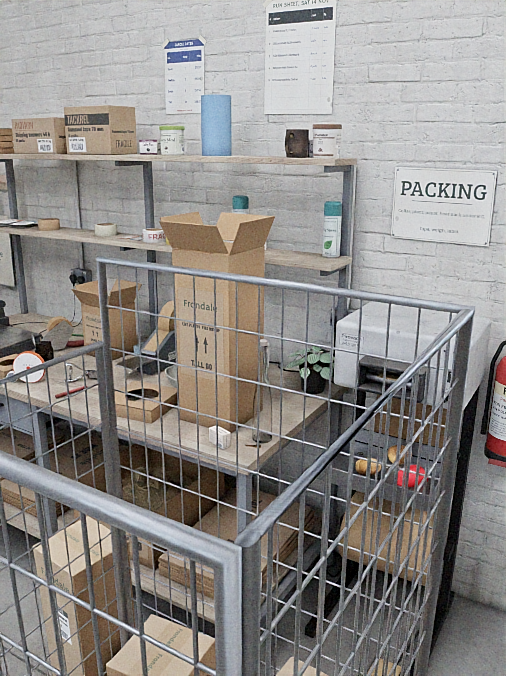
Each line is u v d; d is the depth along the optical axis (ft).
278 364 8.620
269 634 1.468
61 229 9.657
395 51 6.884
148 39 8.571
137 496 8.391
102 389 4.490
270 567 1.406
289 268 8.362
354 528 7.524
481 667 7.124
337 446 1.672
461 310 2.972
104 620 6.303
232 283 6.164
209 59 8.152
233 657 1.277
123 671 3.892
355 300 7.973
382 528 7.385
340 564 8.966
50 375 8.228
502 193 6.695
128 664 3.947
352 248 7.804
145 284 9.817
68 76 9.526
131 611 5.231
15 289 11.605
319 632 1.820
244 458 6.115
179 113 8.617
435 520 3.173
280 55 7.608
